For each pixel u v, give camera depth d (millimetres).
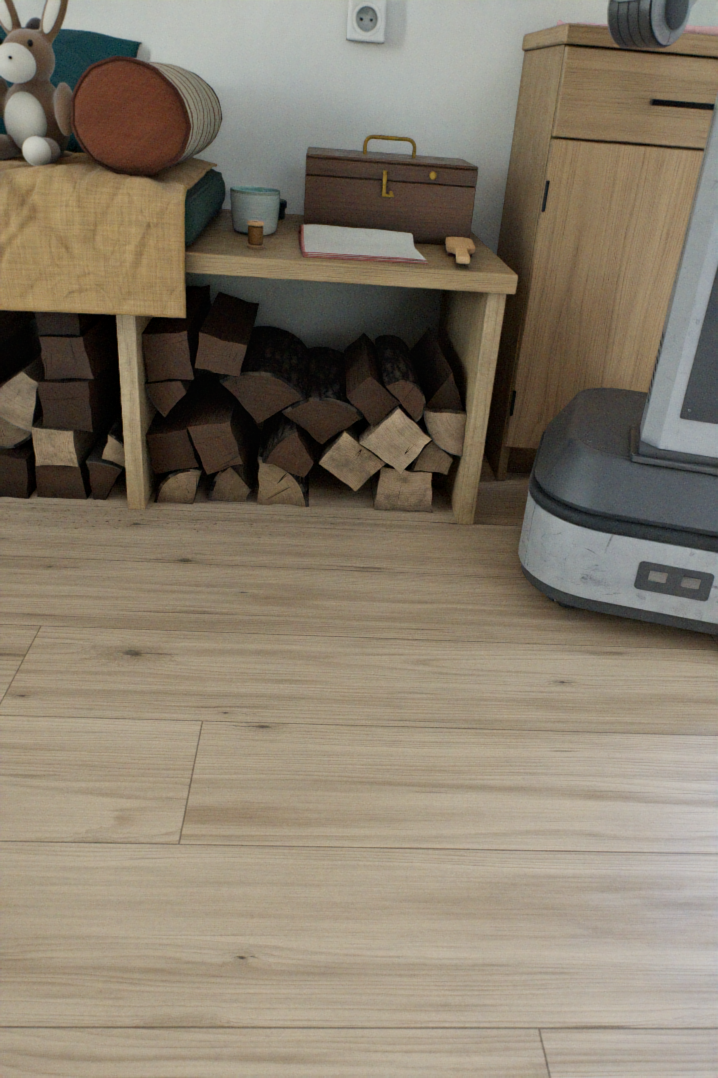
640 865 889
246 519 1525
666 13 1164
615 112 1438
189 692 1084
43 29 1310
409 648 1207
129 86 1222
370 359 1592
